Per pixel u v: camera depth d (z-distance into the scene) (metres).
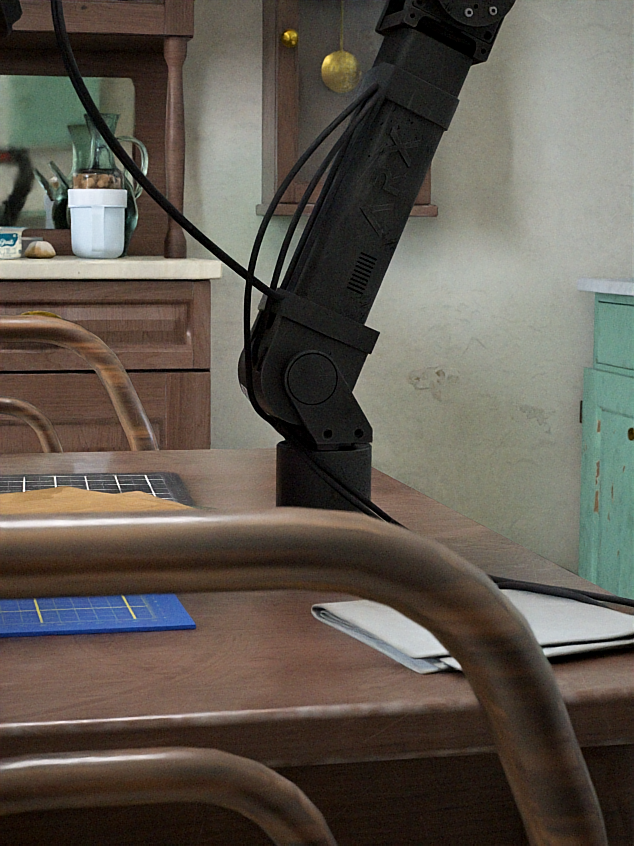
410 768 0.842
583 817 0.601
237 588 0.551
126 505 1.269
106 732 0.739
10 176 3.134
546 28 3.390
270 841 0.829
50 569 0.531
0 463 1.537
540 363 3.465
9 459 1.564
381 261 1.058
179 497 1.332
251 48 3.259
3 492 1.349
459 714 0.776
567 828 0.600
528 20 3.379
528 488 3.489
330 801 0.834
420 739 0.773
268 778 0.574
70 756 0.560
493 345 3.437
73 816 0.805
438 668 0.825
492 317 3.430
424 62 1.052
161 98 3.184
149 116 3.183
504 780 0.854
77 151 3.157
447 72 1.056
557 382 3.478
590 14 3.407
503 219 3.413
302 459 1.057
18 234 2.763
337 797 0.835
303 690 0.789
